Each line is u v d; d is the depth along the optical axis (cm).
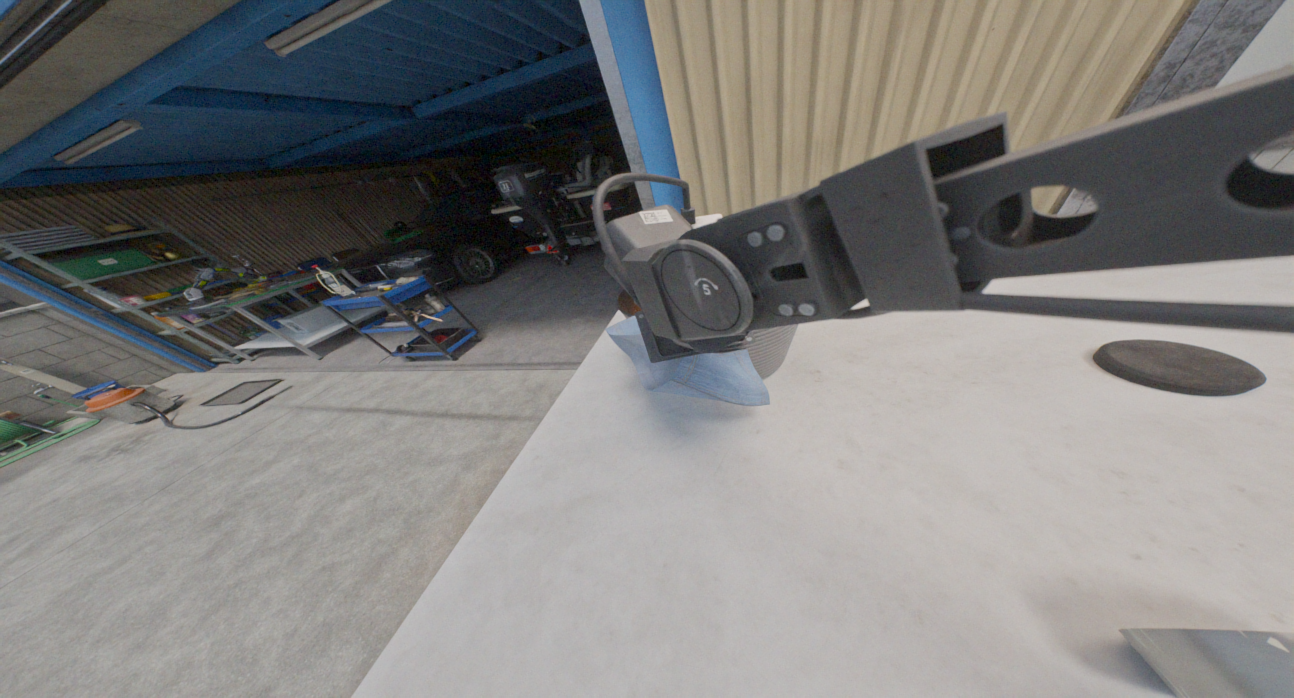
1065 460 36.4
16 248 244.5
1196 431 36.4
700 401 56.3
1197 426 36.9
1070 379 45.6
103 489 189.5
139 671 99.9
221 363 358.3
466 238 411.3
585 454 50.8
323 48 182.6
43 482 209.5
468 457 154.0
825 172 90.4
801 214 8.8
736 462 44.3
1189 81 65.3
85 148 238.8
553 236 329.6
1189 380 39.7
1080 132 6.5
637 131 96.4
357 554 120.5
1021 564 29.4
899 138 81.7
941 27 65.5
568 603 33.6
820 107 78.5
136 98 159.2
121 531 155.7
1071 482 34.4
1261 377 38.4
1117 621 25.4
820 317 10.2
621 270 17.5
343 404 223.0
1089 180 5.5
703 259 11.2
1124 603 26.1
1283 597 24.8
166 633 108.6
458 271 403.0
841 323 68.9
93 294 287.8
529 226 366.8
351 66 212.6
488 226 448.2
